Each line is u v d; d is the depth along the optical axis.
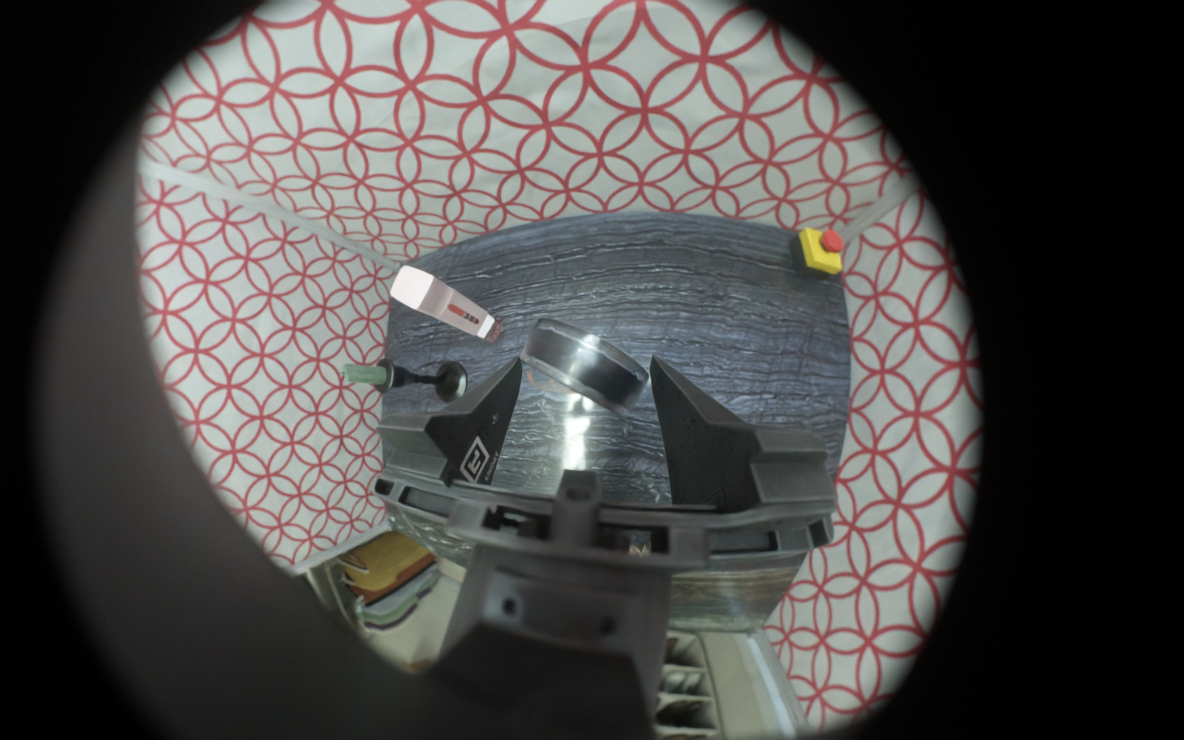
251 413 0.283
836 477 0.140
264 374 0.300
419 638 1.129
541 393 0.389
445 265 0.465
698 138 0.100
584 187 0.251
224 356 0.222
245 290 0.228
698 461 0.060
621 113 0.109
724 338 0.243
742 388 0.236
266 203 0.187
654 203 0.242
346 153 0.162
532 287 0.379
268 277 0.260
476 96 0.111
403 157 0.196
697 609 0.262
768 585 0.194
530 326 0.387
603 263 0.317
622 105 0.098
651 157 0.158
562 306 0.358
